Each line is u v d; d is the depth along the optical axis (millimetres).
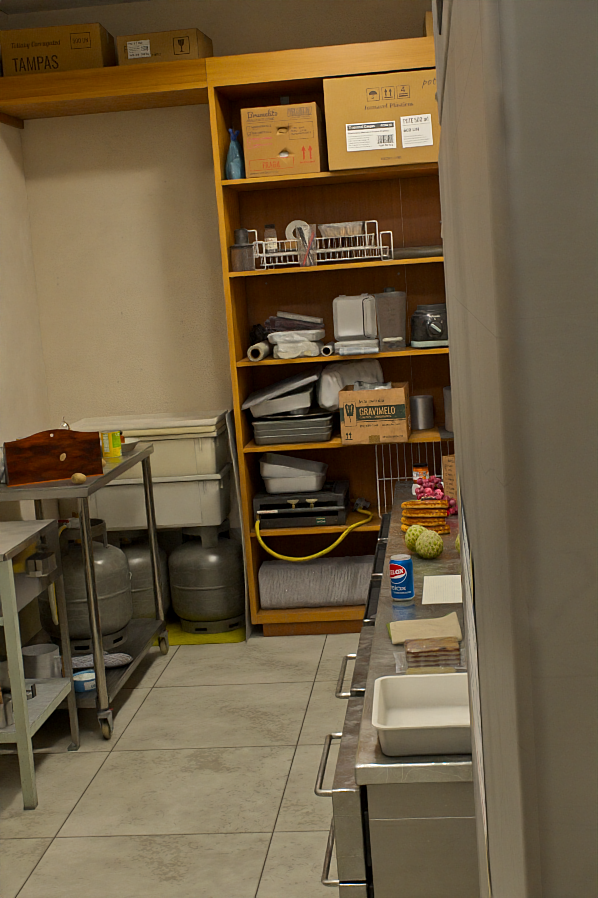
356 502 5757
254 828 3620
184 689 4907
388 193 5624
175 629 5757
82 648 4985
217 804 3805
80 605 4855
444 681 2534
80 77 5229
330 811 3696
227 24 5599
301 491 5497
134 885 3329
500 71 216
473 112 267
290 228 5446
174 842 3568
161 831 3646
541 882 237
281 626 5530
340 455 5824
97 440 4440
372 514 5560
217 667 5156
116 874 3400
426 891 2302
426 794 2274
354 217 5655
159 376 5870
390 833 2292
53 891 3330
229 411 5861
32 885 3372
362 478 5830
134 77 5207
